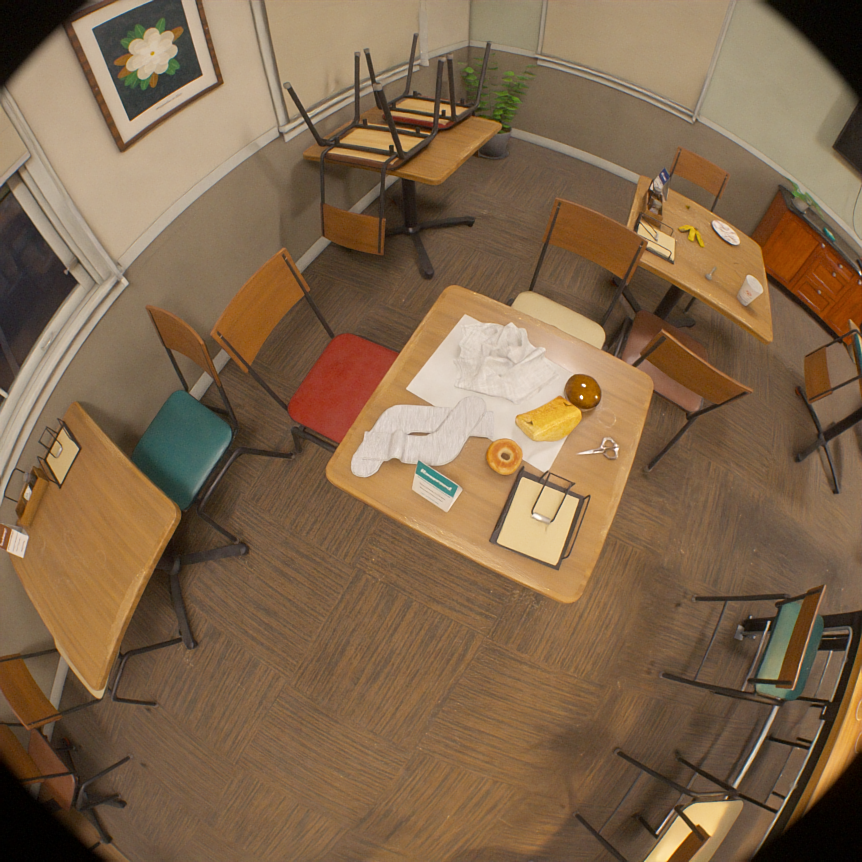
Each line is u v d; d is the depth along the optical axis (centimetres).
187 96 88.7
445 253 225.5
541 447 99.2
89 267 96.8
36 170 53.2
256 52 98.6
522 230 234.5
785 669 61.8
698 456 174.5
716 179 157.7
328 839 102.9
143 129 82.4
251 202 157.2
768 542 153.7
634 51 156.3
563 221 129.3
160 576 154.7
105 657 74.6
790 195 166.1
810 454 171.5
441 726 131.8
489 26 192.2
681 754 113.5
